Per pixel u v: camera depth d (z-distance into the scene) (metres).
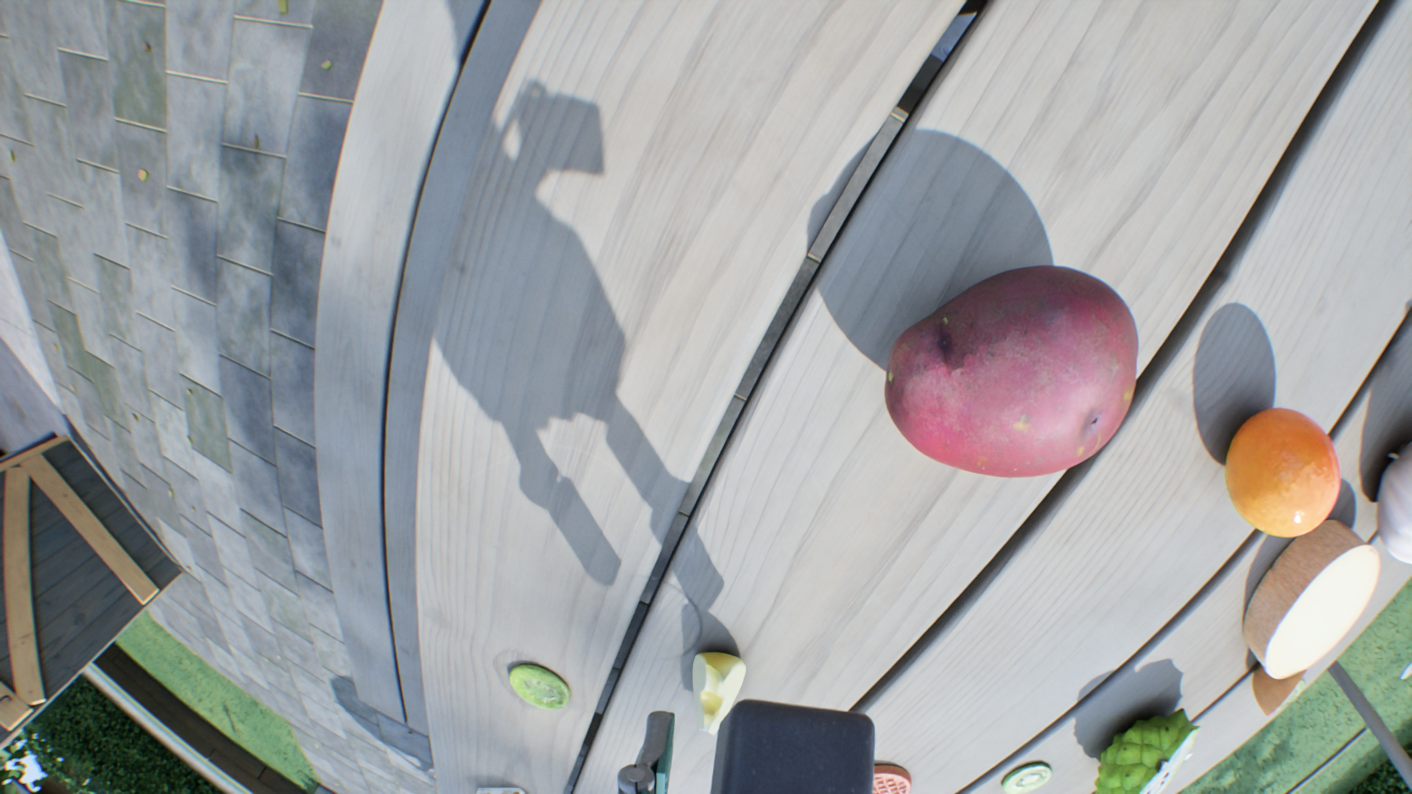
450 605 0.264
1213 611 0.245
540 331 0.171
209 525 1.134
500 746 0.359
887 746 0.326
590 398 0.189
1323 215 0.101
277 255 0.645
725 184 0.139
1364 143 0.074
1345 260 0.109
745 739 0.068
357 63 0.430
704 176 0.138
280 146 0.490
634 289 0.162
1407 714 1.807
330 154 0.538
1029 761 0.341
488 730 0.345
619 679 0.299
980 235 0.145
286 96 0.424
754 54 0.110
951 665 0.275
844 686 0.288
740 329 0.172
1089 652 0.268
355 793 2.467
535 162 0.130
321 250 0.666
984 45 0.100
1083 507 0.209
